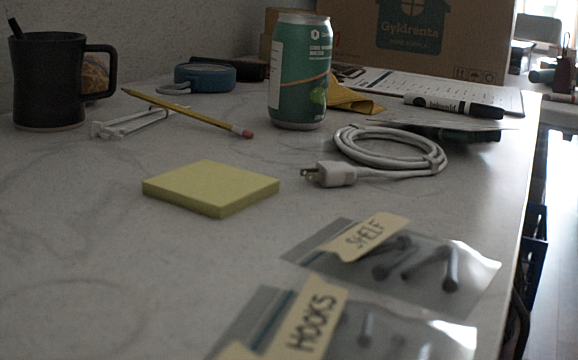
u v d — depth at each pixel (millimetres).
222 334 296
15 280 324
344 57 1334
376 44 1300
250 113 728
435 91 941
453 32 1233
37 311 298
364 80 978
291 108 653
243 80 923
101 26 779
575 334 1727
